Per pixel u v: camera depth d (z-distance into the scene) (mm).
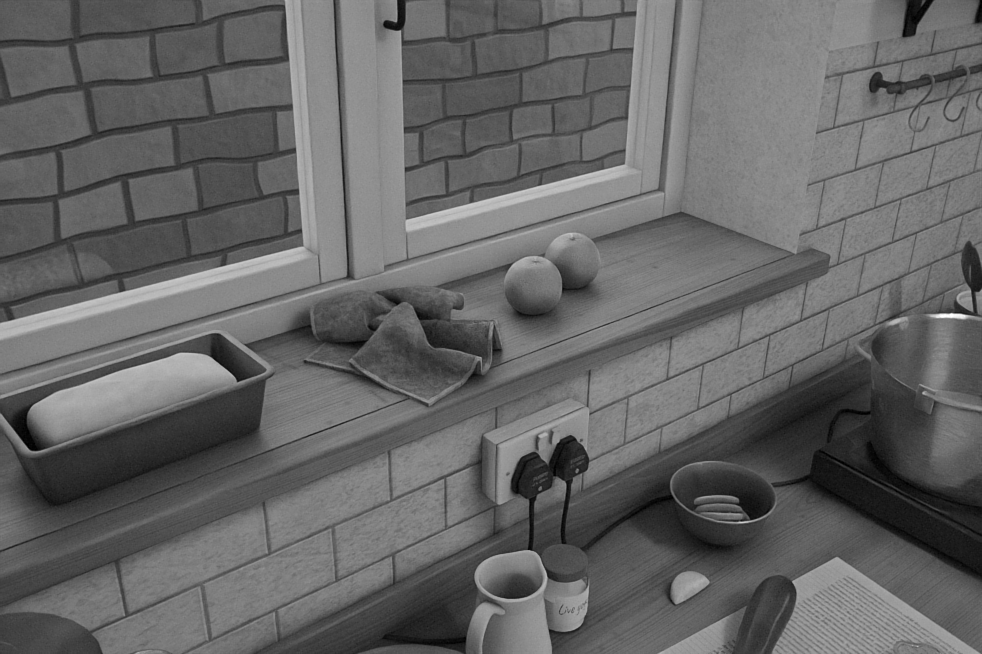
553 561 1183
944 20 1510
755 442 1583
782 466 1524
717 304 1345
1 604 843
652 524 1395
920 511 1338
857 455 1437
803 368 1628
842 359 1702
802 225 1470
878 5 1387
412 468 1144
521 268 1260
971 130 1692
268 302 1218
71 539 878
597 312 1299
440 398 1099
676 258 1464
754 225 1534
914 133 1577
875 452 1445
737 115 1502
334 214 1236
